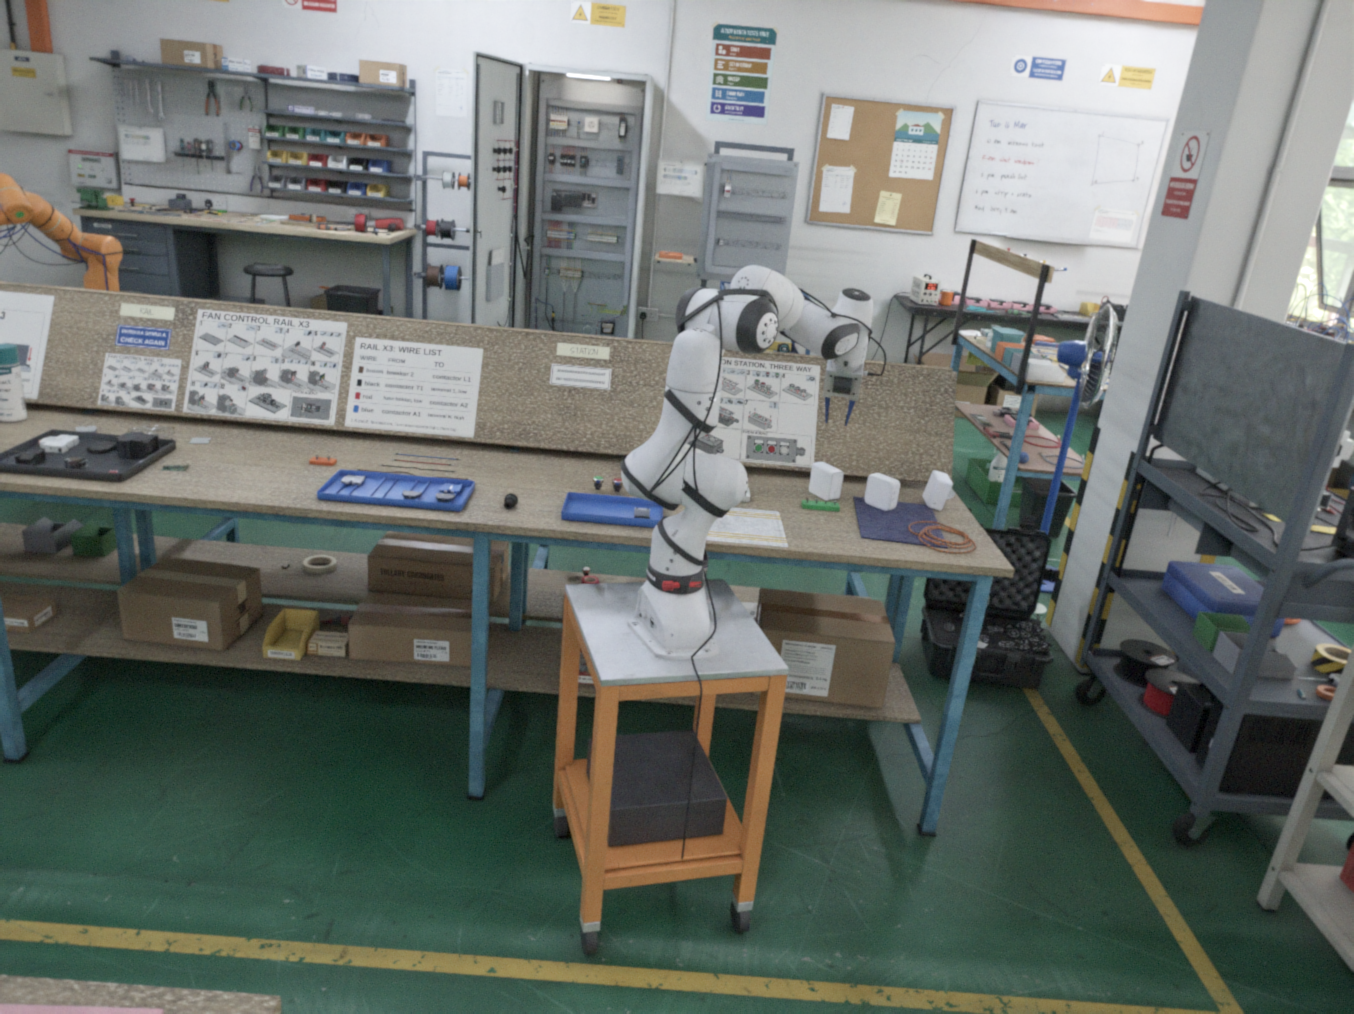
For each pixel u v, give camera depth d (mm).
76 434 2527
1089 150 6664
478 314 5945
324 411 2753
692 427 1897
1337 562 2241
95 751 2621
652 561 2042
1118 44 6443
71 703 2812
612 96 6508
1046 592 4165
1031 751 3026
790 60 6494
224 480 2363
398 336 2788
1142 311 3280
